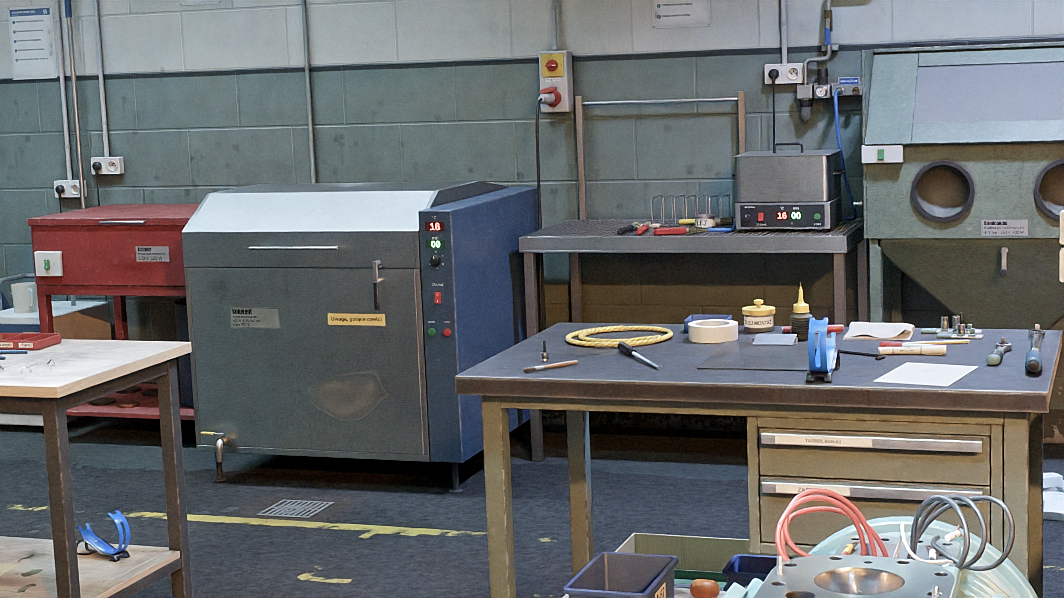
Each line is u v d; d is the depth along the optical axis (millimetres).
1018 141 5595
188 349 4473
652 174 6693
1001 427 3273
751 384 3378
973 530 3320
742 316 6655
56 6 7458
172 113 7367
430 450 5922
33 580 4296
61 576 4037
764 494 3450
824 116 6437
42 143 7609
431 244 5807
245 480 6268
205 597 4909
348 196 6079
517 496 5885
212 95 7290
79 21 7455
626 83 6675
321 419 6046
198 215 6189
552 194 6843
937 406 3261
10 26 7574
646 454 6415
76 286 6877
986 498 1636
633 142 6700
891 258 5855
